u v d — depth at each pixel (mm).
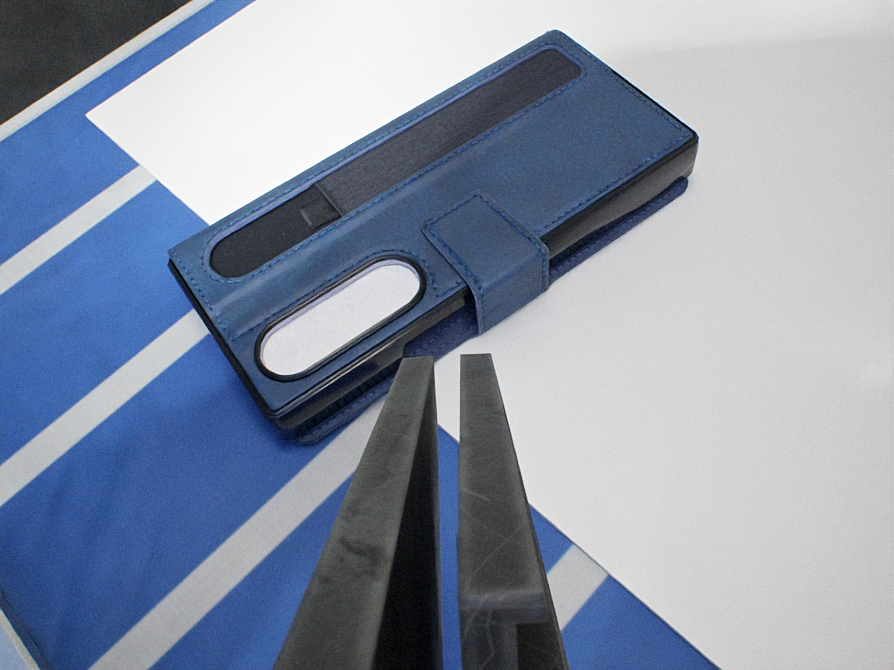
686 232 240
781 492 195
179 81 299
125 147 283
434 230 221
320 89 289
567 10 299
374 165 239
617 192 225
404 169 237
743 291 227
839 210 239
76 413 229
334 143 274
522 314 230
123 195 274
